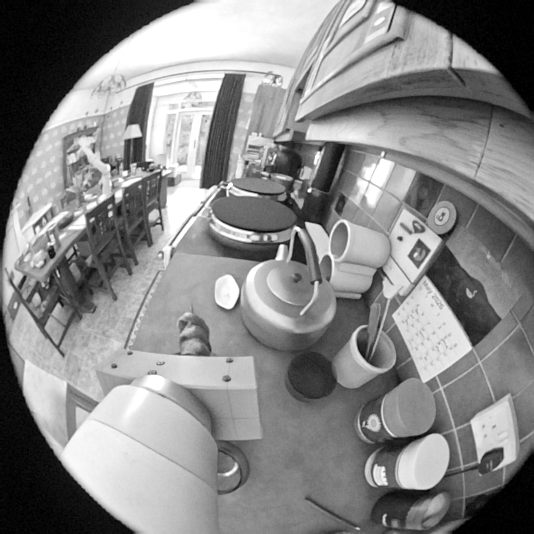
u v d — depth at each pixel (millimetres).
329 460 223
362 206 650
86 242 752
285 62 1493
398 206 462
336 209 868
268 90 1685
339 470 207
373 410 254
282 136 1215
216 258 548
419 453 140
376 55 56
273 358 365
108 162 1792
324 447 243
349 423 287
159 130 2752
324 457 227
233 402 98
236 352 351
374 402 272
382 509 108
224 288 462
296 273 387
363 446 249
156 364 106
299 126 802
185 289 426
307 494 164
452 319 280
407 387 231
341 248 533
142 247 1718
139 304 1221
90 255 796
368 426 245
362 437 255
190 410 77
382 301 515
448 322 288
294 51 1099
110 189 1168
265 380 324
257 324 343
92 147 1225
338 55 124
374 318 327
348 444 252
